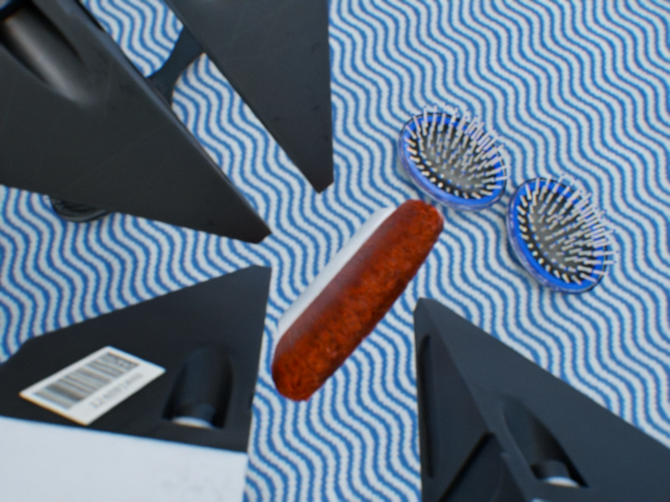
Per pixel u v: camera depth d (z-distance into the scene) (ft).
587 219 1.315
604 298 1.348
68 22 0.272
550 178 1.417
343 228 1.395
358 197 1.412
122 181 0.320
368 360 1.323
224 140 1.451
